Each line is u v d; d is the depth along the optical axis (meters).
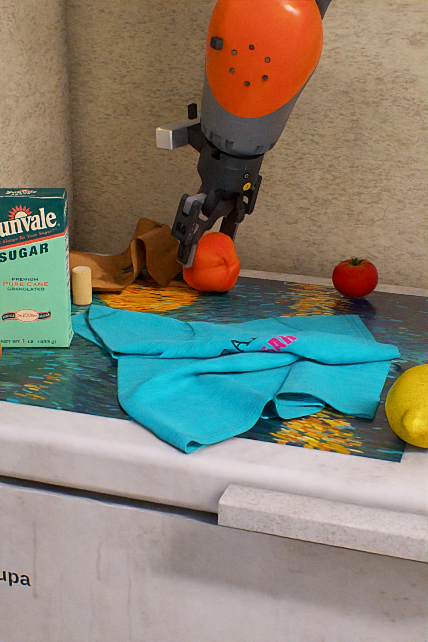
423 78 1.417
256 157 1.277
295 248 1.553
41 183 1.532
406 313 1.325
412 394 0.967
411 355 1.199
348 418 1.049
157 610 1.048
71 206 1.637
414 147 1.451
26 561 1.079
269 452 0.987
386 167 1.472
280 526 0.926
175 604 1.038
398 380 0.994
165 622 1.050
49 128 1.535
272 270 1.576
